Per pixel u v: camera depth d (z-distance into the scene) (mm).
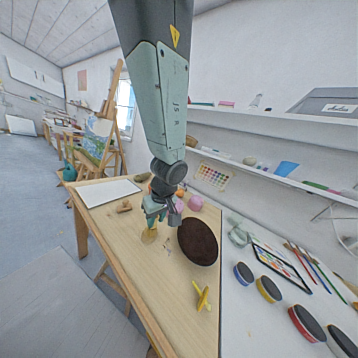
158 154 142
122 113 1592
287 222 541
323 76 412
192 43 670
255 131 530
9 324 166
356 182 407
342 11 369
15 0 965
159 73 76
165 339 148
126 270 212
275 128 430
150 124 112
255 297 242
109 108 605
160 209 221
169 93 90
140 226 324
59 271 236
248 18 506
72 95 2151
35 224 707
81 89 1827
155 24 61
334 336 201
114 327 193
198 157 769
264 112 368
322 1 388
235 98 585
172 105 99
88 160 662
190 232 368
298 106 360
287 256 419
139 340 189
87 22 935
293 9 428
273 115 356
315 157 455
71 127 1733
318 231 484
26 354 150
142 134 1087
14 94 1957
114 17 71
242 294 239
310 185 359
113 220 312
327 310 268
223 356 155
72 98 2180
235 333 180
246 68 539
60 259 255
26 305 185
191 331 166
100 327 189
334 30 383
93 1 749
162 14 61
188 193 701
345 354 187
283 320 219
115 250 239
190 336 162
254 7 489
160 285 207
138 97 102
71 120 2204
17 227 659
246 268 273
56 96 2372
